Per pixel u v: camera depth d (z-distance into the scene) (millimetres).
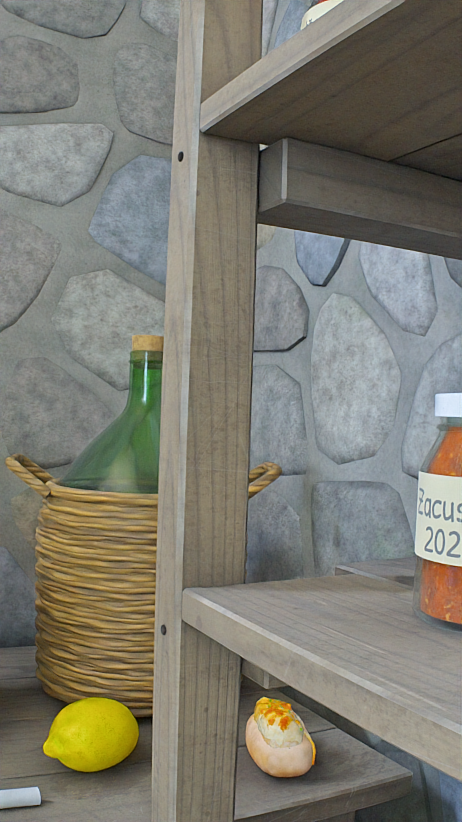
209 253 442
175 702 435
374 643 332
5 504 1114
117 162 1185
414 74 339
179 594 436
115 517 839
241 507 452
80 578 841
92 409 1162
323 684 304
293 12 1095
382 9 283
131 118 1188
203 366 441
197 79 439
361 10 294
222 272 446
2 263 1104
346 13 304
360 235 511
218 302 444
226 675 448
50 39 1132
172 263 457
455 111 380
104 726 699
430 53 315
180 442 438
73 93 1150
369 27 297
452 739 235
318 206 446
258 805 657
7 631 1104
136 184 1191
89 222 1167
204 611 406
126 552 830
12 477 1118
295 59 341
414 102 373
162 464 459
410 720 255
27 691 921
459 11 275
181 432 437
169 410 452
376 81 351
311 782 705
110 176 1181
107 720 705
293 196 437
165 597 449
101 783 687
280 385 1100
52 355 1144
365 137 431
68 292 1151
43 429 1133
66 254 1152
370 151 455
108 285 1175
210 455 443
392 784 712
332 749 785
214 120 419
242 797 672
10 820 600
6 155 1101
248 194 453
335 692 296
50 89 1129
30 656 1061
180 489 437
